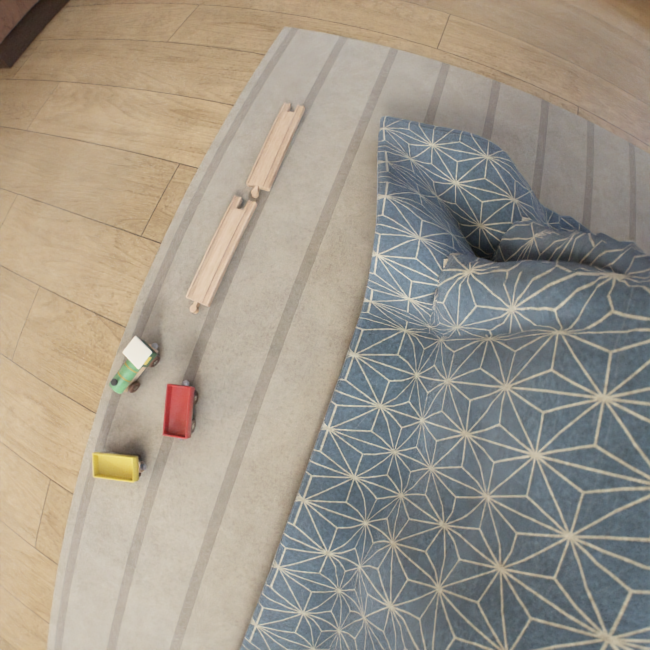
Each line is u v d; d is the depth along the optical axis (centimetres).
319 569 44.2
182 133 62.5
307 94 63.1
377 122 61.6
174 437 52.4
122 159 61.9
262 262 57.0
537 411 28.6
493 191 47.4
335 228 57.9
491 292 38.1
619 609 15.7
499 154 47.9
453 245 47.2
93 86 66.2
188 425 49.1
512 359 34.1
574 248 33.3
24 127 65.1
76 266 58.1
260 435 52.4
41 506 50.5
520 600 22.3
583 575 19.2
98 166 61.8
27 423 53.1
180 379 54.0
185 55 66.6
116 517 50.1
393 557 38.4
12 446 52.4
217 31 67.9
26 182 62.0
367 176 59.5
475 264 41.3
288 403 53.2
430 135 52.9
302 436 52.3
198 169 60.5
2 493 50.7
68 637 45.4
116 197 60.4
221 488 51.0
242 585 48.1
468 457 36.6
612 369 23.5
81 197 60.7
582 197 58.7
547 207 58.3
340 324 55.1
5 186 62.2
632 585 15.8
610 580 17.3
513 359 33.9
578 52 66.6
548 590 21.0
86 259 58.3
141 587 47.9
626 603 15.5
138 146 62.3
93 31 70.5
